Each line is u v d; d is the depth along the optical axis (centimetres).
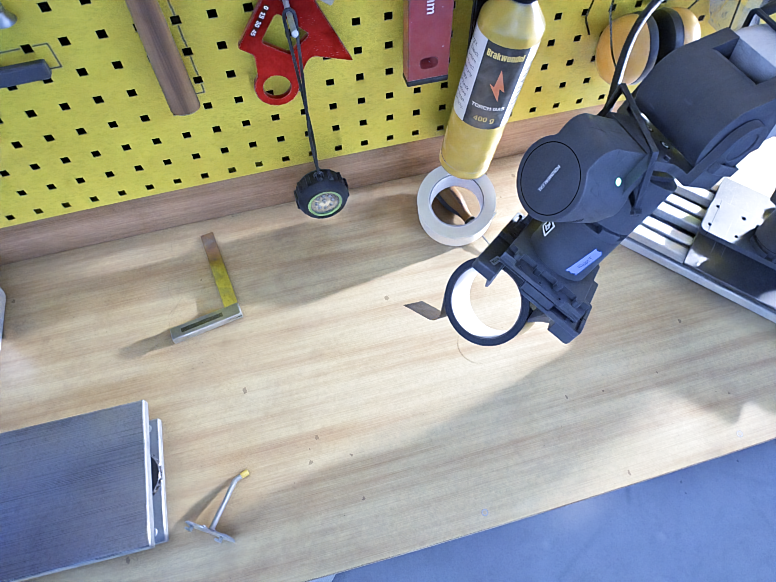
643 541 141.8
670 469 65.2
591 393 70.3
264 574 60.1
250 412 69.6
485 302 77.3
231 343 74.6
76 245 82.3
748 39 34.2
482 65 59.8
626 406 69.3
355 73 66.9
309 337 74.9
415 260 81.1
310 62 63.8
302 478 65.4
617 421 68.4
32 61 52.9
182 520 63.0
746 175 88.9
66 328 76.0
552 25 68.2
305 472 65.7
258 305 77.5
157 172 72.0
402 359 73.1
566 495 64.0
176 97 58.1
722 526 143.2
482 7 57.4
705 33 76.0
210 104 67.3
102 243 83.4
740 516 144.4
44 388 71.4
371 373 72.1
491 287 78.6
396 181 88.9
